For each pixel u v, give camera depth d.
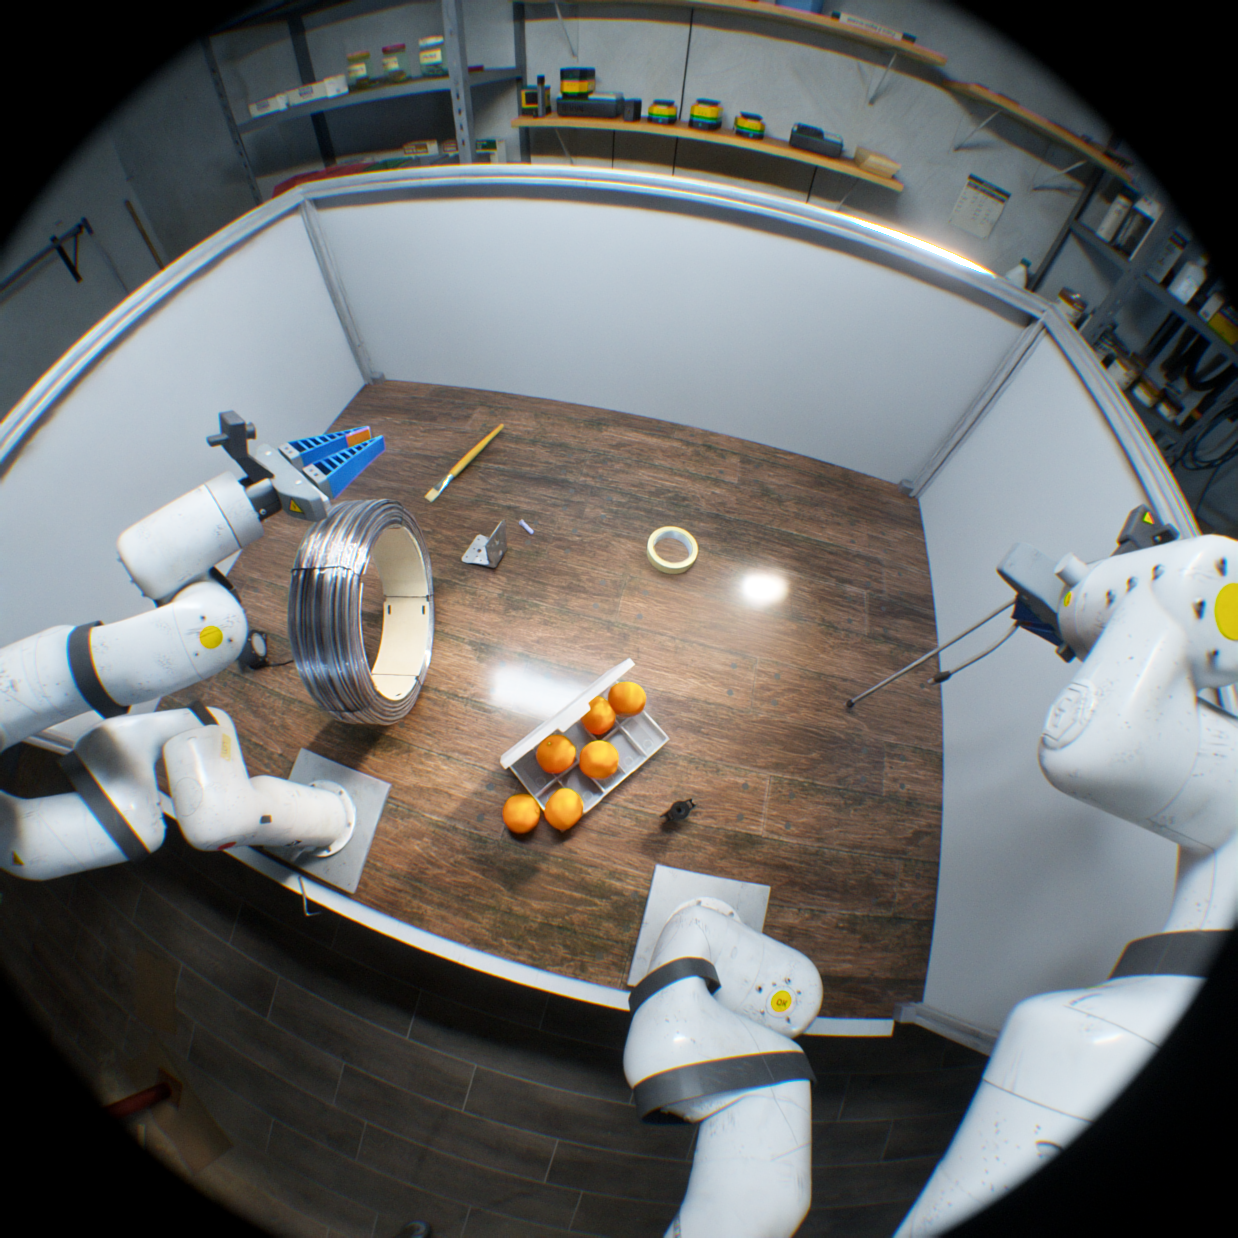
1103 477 0.462
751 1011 0.324
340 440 0.460
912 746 0.752
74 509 0.487
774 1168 0.172
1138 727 0.129
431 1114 0.923
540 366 1.043
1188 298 0.551
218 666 0.337
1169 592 0.129
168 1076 0.814
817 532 0.964
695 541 0.937
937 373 0.767
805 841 0.679
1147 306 0.817
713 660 0.820
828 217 0.575
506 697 0.777
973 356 0.703
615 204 0.672
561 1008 1.112
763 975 0.338
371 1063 0.982
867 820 0.693
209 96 0.864
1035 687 0.554
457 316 0.954
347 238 0.793
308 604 0.488
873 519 0.992
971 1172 0.074
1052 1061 0.083
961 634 0.491
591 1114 0.956
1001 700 0.625
